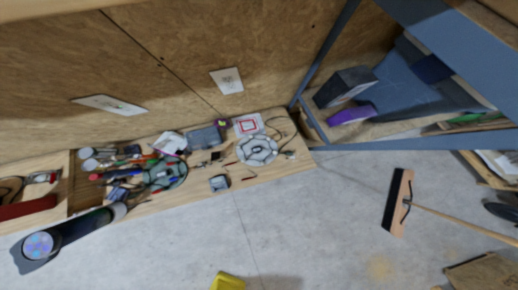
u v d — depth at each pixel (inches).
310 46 13.09
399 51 13.24
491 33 5.11
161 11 7.27
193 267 42.88
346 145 16.51
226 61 12.18
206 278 41.98
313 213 47.81
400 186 47.13
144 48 9.17
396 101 15.88
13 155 19.84
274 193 49.99
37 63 8.24
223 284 39.51
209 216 47.56
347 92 16.07
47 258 41.61
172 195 23.42
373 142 12.41
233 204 48.81
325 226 46.50
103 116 15.82
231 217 47.45
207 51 10.58
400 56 13.36
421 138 8.64
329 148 21.00
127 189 23.75
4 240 45.35
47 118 13.58
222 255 43.89
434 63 10.71
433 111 13.07
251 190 50.34
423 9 6.37
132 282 41.70
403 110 15.59
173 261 43.40
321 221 46.99
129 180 24.25
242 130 27.30
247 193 50.01
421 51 11.37
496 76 5.34
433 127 58.57
